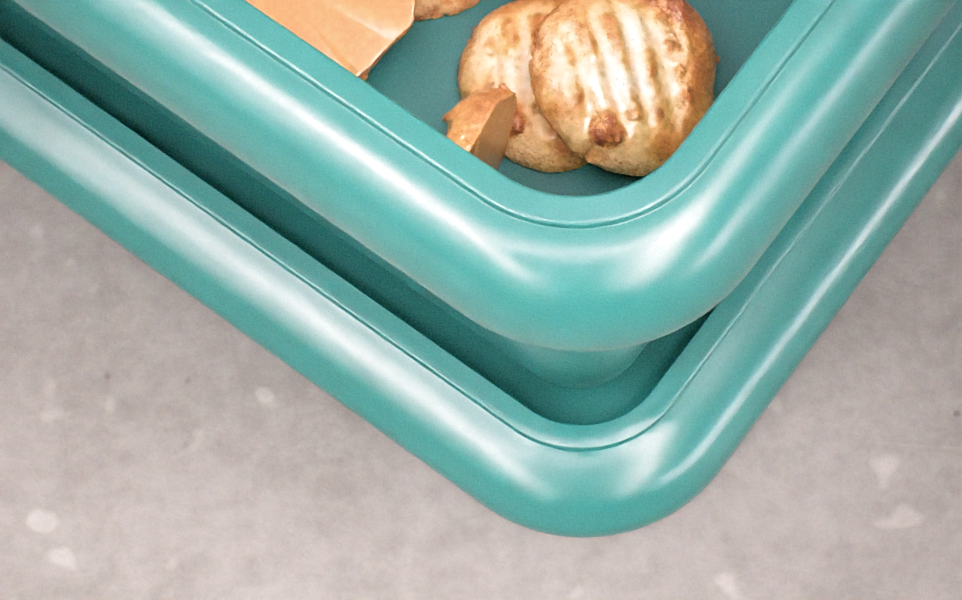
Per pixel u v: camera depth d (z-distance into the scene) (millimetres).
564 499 616
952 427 629
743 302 624
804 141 482
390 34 644
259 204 654
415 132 478
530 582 621
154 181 642
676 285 474
